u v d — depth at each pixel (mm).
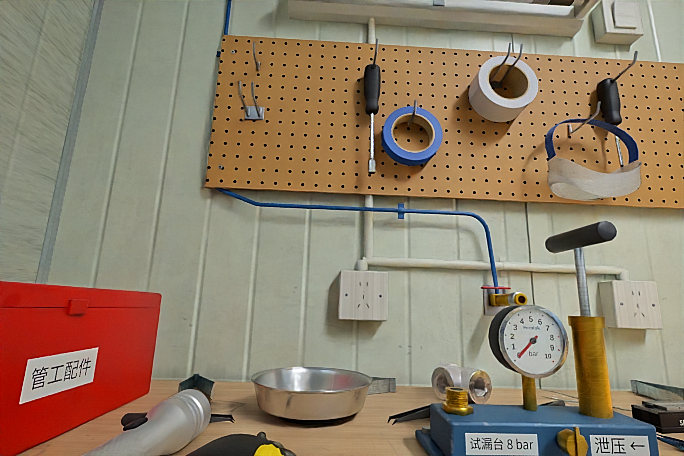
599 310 667
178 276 645
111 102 709
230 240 663
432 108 712
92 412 377
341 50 730
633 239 699
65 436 334
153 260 649
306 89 708
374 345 635
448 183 680
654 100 739
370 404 481
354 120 699
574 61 750
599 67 750
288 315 639
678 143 721
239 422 391
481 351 642
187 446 321
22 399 291
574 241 349
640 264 689
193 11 761
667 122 730
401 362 631
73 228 654
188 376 611
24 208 592
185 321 629
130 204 668
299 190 664
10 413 281
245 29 758
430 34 776
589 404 318
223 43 721
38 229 623
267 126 688
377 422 407
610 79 706
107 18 748
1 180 548
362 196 692
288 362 623
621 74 683
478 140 702
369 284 624
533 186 687
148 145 694
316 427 383
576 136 714
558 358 332
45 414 315
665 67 758
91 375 373
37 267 625
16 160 573
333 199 688
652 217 711
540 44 784
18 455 291
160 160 689
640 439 292
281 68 715
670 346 659
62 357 333
